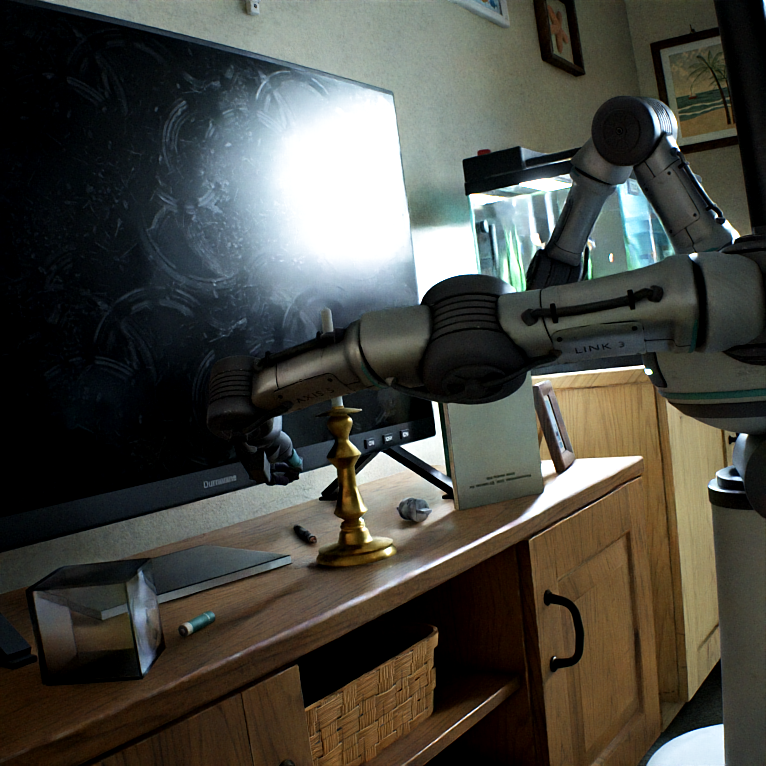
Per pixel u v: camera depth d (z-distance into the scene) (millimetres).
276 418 857
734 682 849
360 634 1118
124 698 604
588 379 1623
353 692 889
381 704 938
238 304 1098
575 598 1206
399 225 1403
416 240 1792
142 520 1183
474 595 1148
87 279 915
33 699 614
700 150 3002
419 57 1863
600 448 1635
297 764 728
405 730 978
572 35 2565
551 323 690
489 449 1205
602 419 1627
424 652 999
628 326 675
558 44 2473
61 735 547
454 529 1068
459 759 1178
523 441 1226
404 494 1382
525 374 715
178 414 1006
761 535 806
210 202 1070
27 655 706
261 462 872
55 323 879
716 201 3006
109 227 943
